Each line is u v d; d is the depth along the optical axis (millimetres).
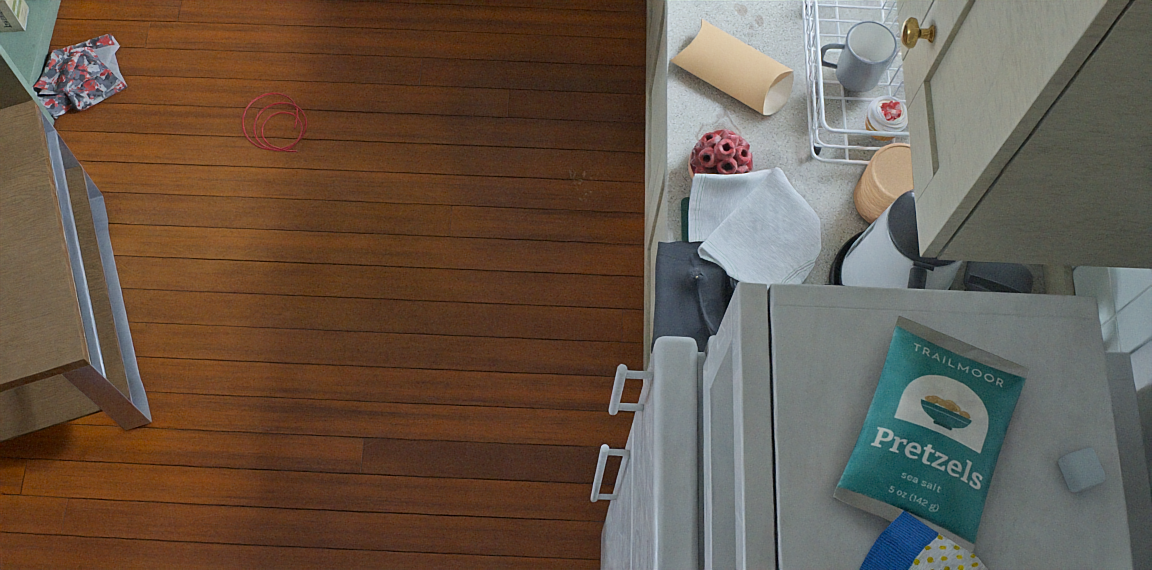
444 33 3031
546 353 2710
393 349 2704
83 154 2874
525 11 3062
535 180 2877
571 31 3043
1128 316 1557
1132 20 883
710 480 1282
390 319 2732
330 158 2886
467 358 2701
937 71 1286
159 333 2704
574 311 2751
